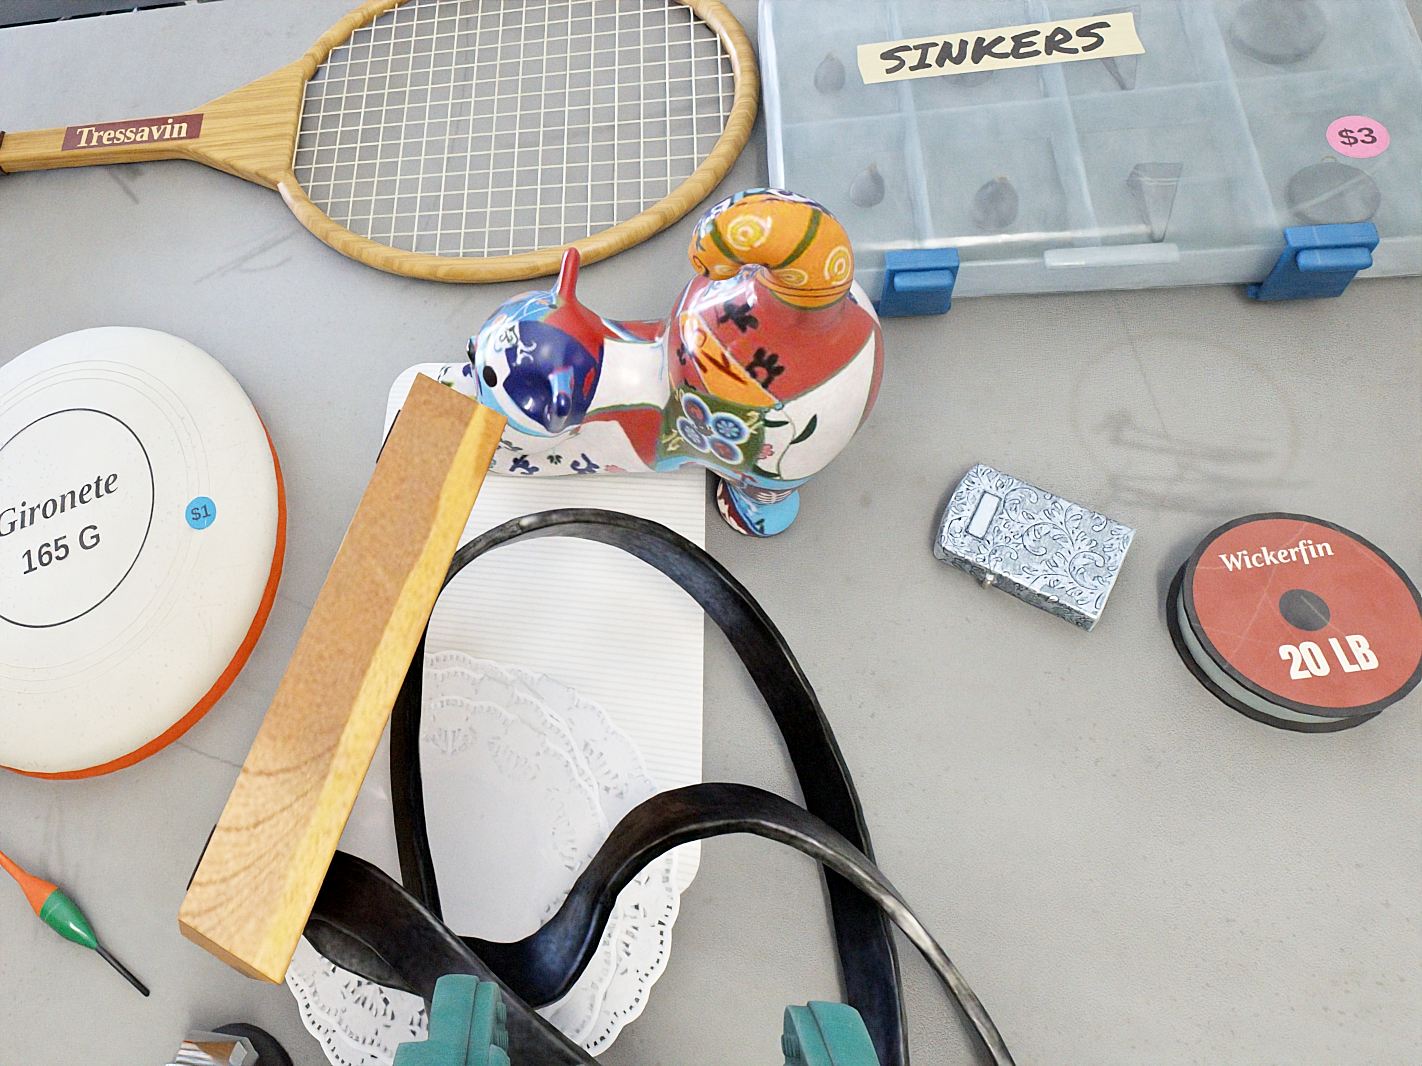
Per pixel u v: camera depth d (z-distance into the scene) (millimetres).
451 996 193
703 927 504
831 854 454
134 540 647
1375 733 451
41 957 605
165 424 677
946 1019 460
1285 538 470
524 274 670
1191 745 470
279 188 764
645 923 494
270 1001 554
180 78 868
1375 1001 417
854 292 495
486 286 690
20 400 726
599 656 569
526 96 742
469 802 539
